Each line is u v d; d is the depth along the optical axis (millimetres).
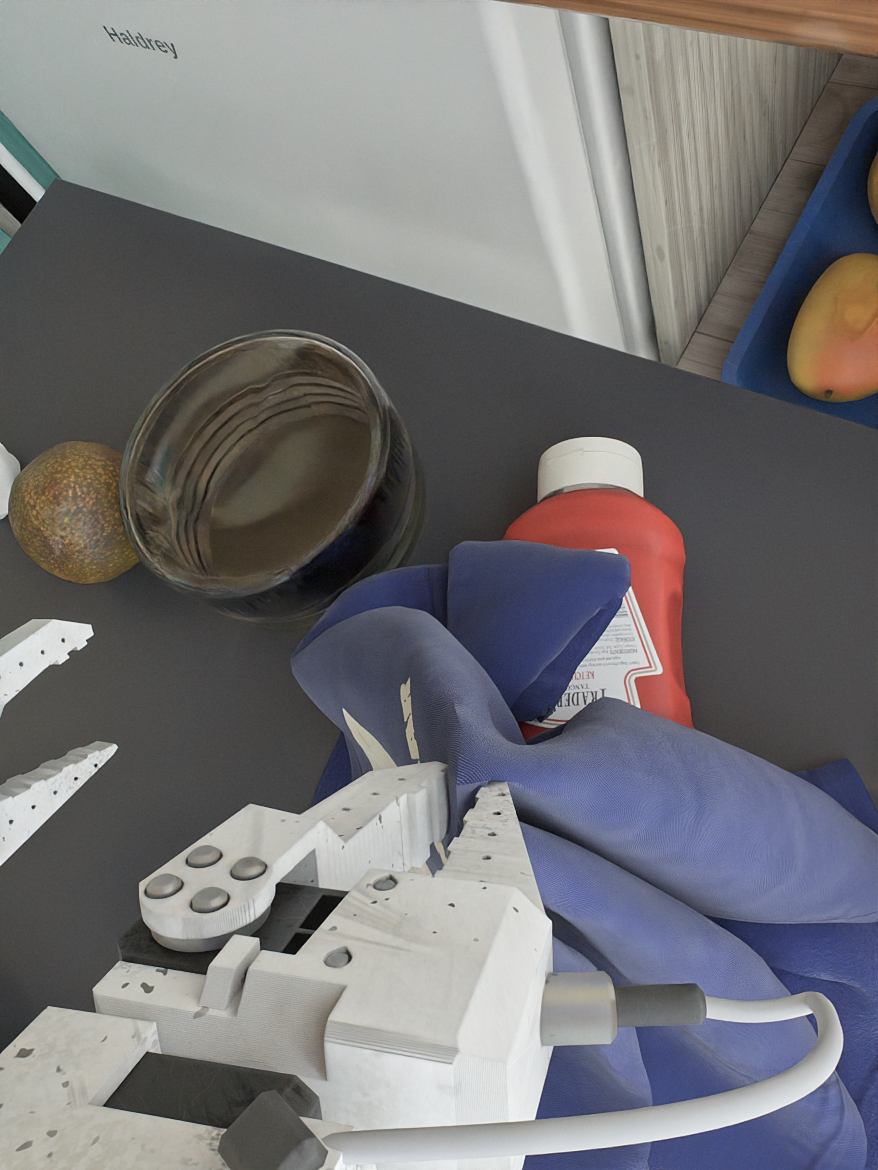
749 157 695
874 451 434
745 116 653
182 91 615
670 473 459
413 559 482
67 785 382
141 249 621
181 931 150
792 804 304
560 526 409
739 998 303
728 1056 318
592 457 419
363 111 534
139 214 634
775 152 744
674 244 632
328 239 701
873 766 387
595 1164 342
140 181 780
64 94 706
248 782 464
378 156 567
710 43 554
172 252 612
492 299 656
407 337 533
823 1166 339
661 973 281
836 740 395
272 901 166
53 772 382
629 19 353
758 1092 108
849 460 436
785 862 296
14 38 666
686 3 333
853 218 733
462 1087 126
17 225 960
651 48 491
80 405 587
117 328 601
